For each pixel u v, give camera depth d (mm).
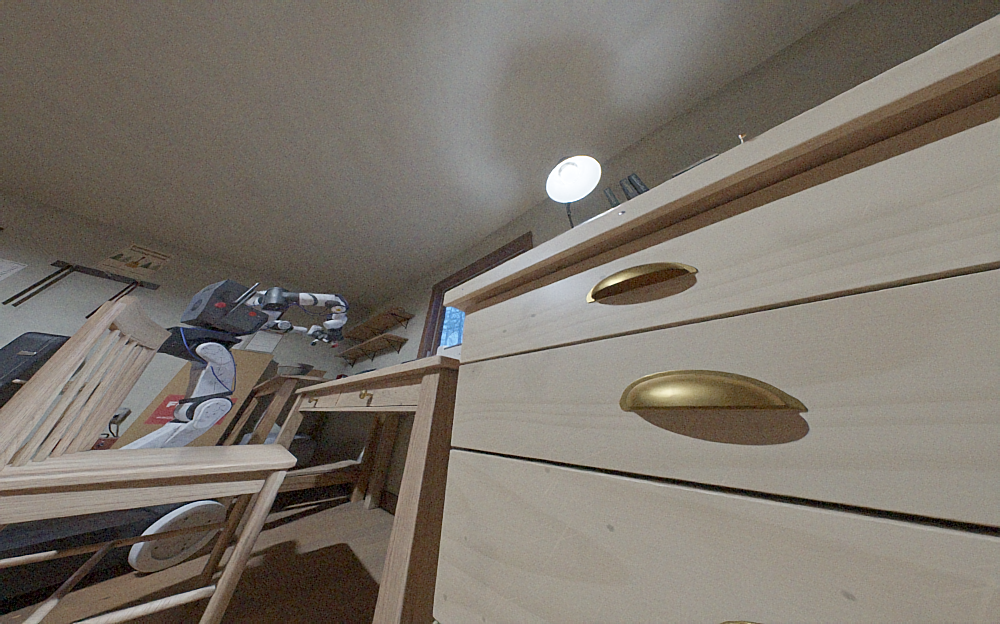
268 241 2214
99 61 1094
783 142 193
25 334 1442
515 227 1793
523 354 311
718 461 155
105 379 580
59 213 1908
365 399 697
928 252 140
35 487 360
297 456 1412
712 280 208
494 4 910
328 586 672
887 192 163
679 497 159
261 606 596
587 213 1318
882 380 130
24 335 1438
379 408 615
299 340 2733
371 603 617
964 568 97
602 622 155
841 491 123
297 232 2092
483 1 904
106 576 683
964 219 137
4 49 1067
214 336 1083
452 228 1993
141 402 1818
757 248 197
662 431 181
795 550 123
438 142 1373
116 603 591
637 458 183
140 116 1296
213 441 1859
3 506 343
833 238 170
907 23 741
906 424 120
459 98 1181
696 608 134
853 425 129
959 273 135
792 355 156
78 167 1584
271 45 1030
